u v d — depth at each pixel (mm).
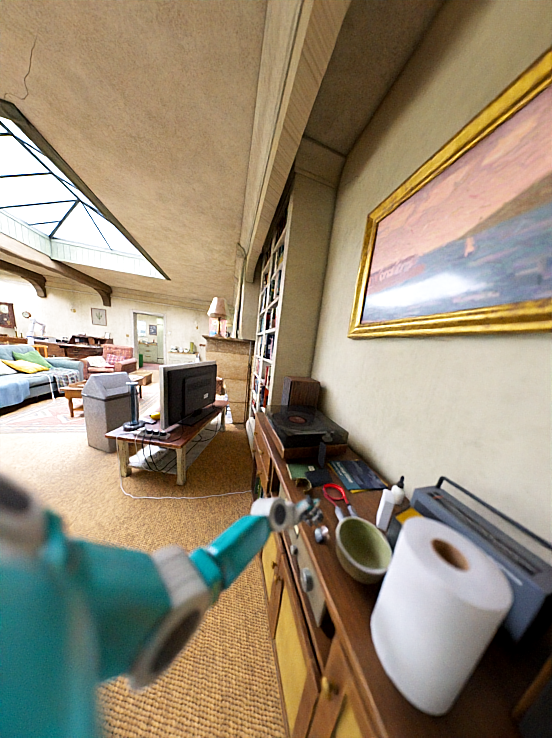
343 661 307
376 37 726
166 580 187
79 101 1042
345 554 391
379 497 662
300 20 632
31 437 1950
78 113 1104
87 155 1378
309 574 509
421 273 671
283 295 1365
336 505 606
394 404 776
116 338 5885
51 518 120
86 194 1764
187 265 3360
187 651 716
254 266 2393
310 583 496
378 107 936
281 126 846
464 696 262
